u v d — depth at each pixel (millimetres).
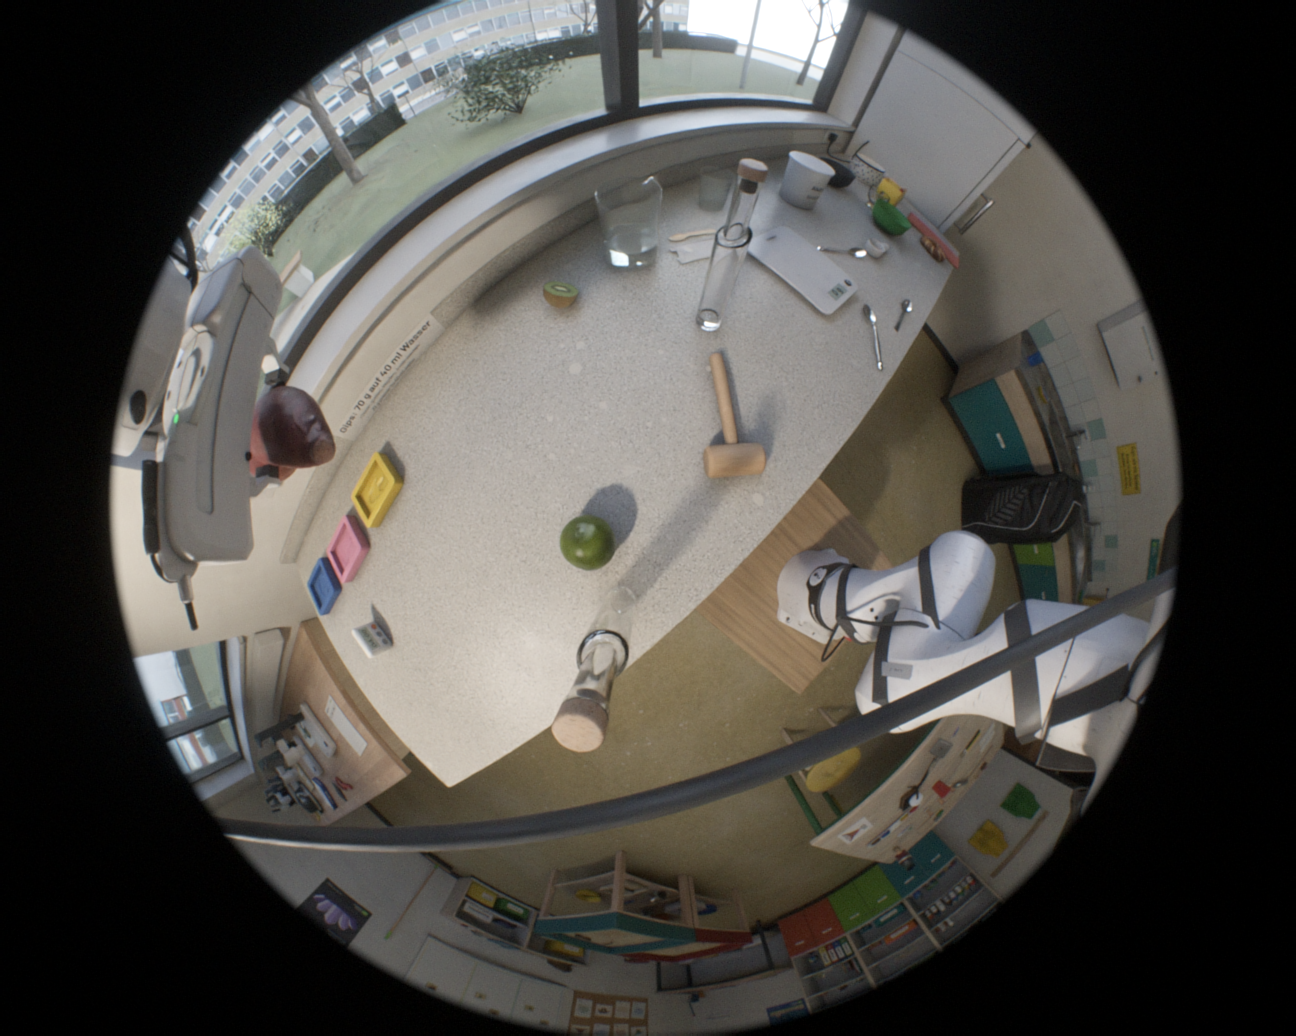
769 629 555
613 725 1208
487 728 392
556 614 409
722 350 436
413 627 405
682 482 421
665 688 1224
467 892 796
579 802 1163
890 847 542
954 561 213
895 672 206
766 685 1221
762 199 470
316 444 118
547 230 414
